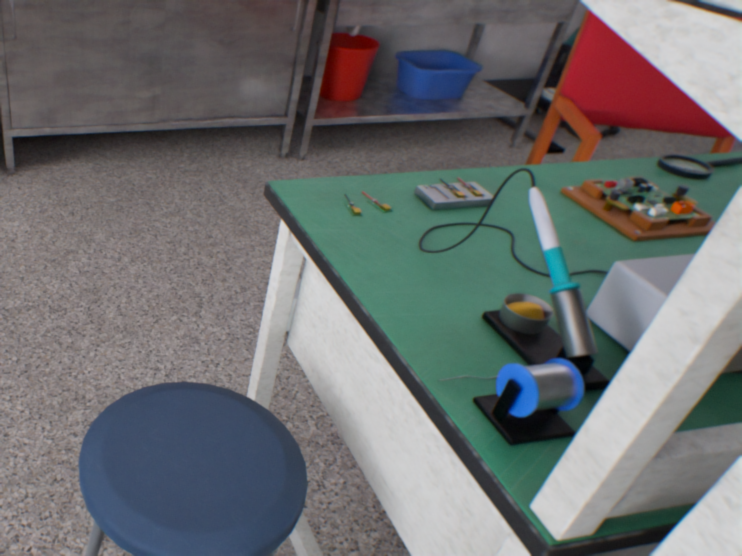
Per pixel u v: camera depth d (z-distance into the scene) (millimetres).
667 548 500
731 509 452
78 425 1749
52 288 2232
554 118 2042
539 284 942
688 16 465
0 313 2115
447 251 1004
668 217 1065
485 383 774
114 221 2600
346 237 1027
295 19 2748
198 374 1921
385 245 1012
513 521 645
